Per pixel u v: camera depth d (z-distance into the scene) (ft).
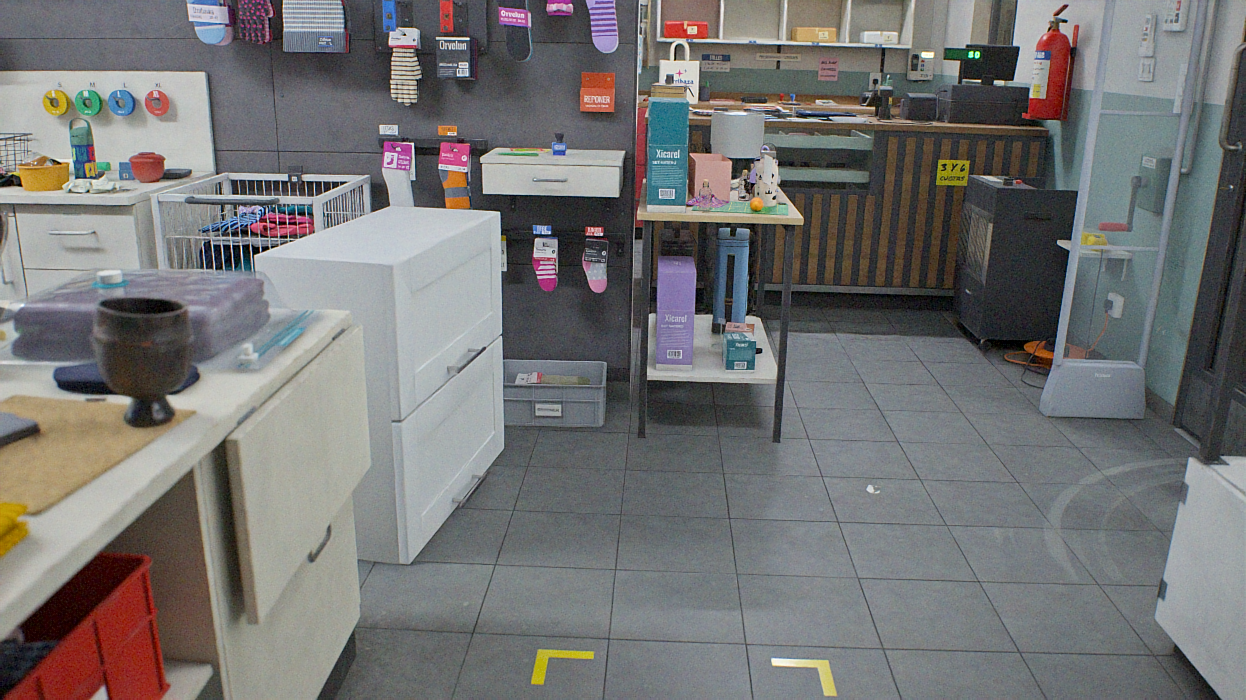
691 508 9.034
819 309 16.061
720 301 11.825
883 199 15.492
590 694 6.394
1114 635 7.126
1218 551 6.085
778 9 21.151
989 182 13.743
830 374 12.851
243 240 9.761
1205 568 6.225
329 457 5.634
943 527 8.754
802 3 21.094
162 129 10.949
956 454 10.363
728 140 14.346
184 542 4.360
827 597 7.597
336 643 6.282
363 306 7.329
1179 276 11.216
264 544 4.705
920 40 21.244
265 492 4.703
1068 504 9.240
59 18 10.677
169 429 4.244
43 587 3.070
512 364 11.565
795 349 13.889
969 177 14.478
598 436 10.653
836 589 7.712
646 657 6.801
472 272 8.932
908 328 15.074
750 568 8.005
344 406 5.884
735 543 8.407
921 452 10.400
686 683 6.527
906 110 16.044
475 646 6.879
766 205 10.308
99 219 9.407
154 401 4.241
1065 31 14.659
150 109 10.803
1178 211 11.272
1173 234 11.375
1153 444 10.720
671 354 10.542
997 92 15.680
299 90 10.822
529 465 9.879
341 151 11.006
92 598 4.256
